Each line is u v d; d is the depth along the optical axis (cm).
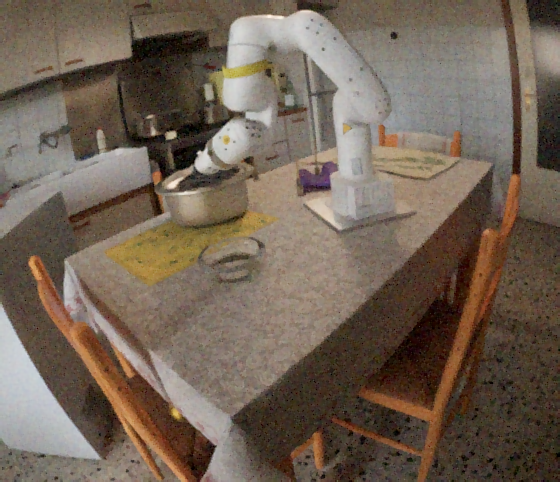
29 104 169.1
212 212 84.3
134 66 216.4
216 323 52.8
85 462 100.9
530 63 186.2
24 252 89.9
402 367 79.0
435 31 228.3
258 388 39.9
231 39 63.0
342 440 108.7
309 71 259.3
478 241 121.5
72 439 95.8
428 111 264.7
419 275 68.3
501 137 228.6
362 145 76.7
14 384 83.6
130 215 199.0
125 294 63.0
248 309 55.2
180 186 85.8
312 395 47.1
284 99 271.1
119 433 116.5
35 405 87.8
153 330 52.2
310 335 47.6
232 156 71.5
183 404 47.8
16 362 80.3
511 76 201.3
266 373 42.1
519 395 105.0
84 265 76.8
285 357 44.3
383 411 117.3
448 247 80.6
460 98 240.3
